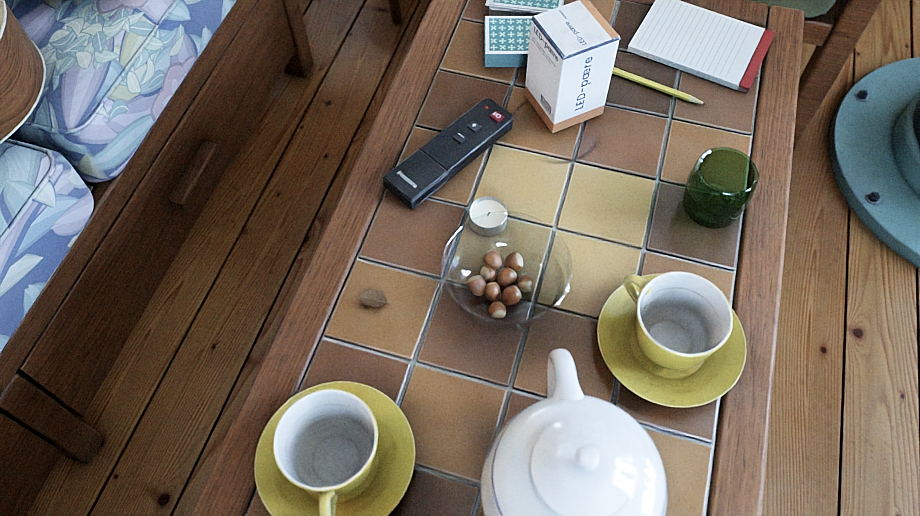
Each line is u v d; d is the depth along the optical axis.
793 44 0.901
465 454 0.645
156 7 0.997
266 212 1.328
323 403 0.617
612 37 0.746
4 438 0.906
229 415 1.132
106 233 1.007
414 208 0.780
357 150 1.399
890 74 1.454
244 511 0.623
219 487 0.631
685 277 0.662
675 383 0.669
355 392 0.659
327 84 1.488
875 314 1.213
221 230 1.308
